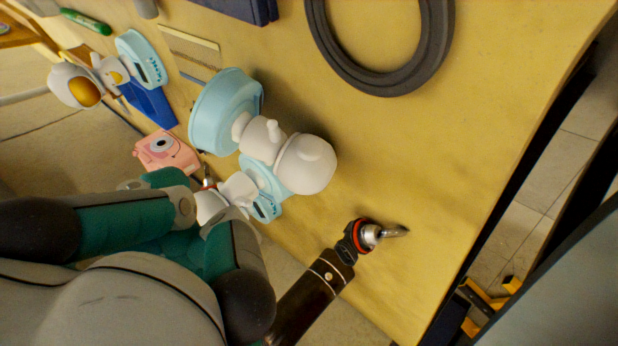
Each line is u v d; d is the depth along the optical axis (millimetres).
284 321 351
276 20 223
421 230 259
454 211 221
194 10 292
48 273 78
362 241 286
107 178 685
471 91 163
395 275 334
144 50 404
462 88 165
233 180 341
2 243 77
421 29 153
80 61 590
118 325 63
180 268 77
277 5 218
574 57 128
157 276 71
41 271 77
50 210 83
